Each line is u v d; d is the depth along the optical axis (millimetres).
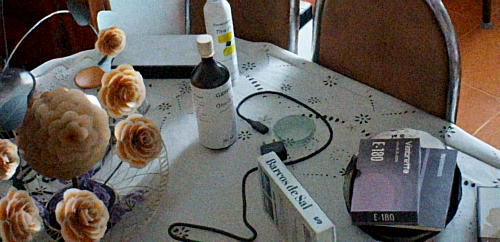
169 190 1711
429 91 1814
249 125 1848
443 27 1751
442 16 1750
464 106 3044
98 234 1517
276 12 2079
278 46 2108
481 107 3033
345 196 1642
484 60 3245
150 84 1995
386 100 1875
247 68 2015
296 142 1793
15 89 1792
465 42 3345
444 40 1769
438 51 1774
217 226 1624
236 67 1944
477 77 3168
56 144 1514
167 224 1639
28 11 3168
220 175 1734
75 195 1531
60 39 3115
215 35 1885
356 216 1560
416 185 1590
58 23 3090
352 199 1581
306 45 2460
